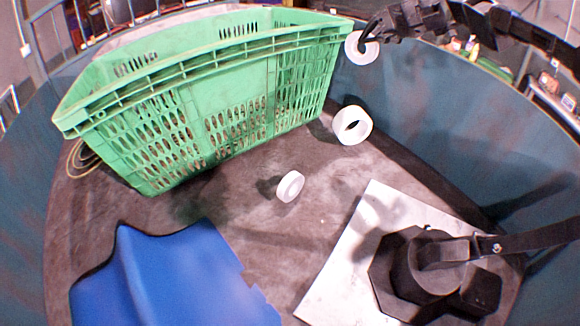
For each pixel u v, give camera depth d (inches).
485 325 9.70
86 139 10.95
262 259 15.83
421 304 11.43
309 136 25.84
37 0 26.88
